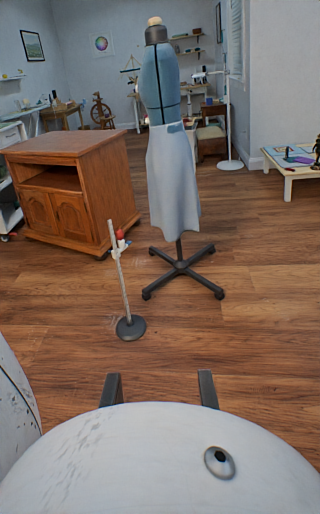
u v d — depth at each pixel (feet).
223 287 5.334
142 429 0.180
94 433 0.185
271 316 4.616
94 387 3.994
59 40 18.616
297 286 5.098
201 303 5.067
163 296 5.349
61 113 15.019
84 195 6.190
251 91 9.265
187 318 4.820
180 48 17.765
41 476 0.169
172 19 17.234
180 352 4.281
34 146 6.847
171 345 4.408
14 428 0.316
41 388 4.092
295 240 6.275
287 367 3.859
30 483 0.169
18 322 5.289
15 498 0.165
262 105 9.376
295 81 8.973
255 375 3.825
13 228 8.785
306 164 7.708
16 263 7.042
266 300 4.919
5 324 5.291
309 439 3.134
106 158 6.677
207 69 17.992
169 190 4.476
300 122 9.404
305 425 3.252
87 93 19.649
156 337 4.574
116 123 20.148
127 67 18.636
